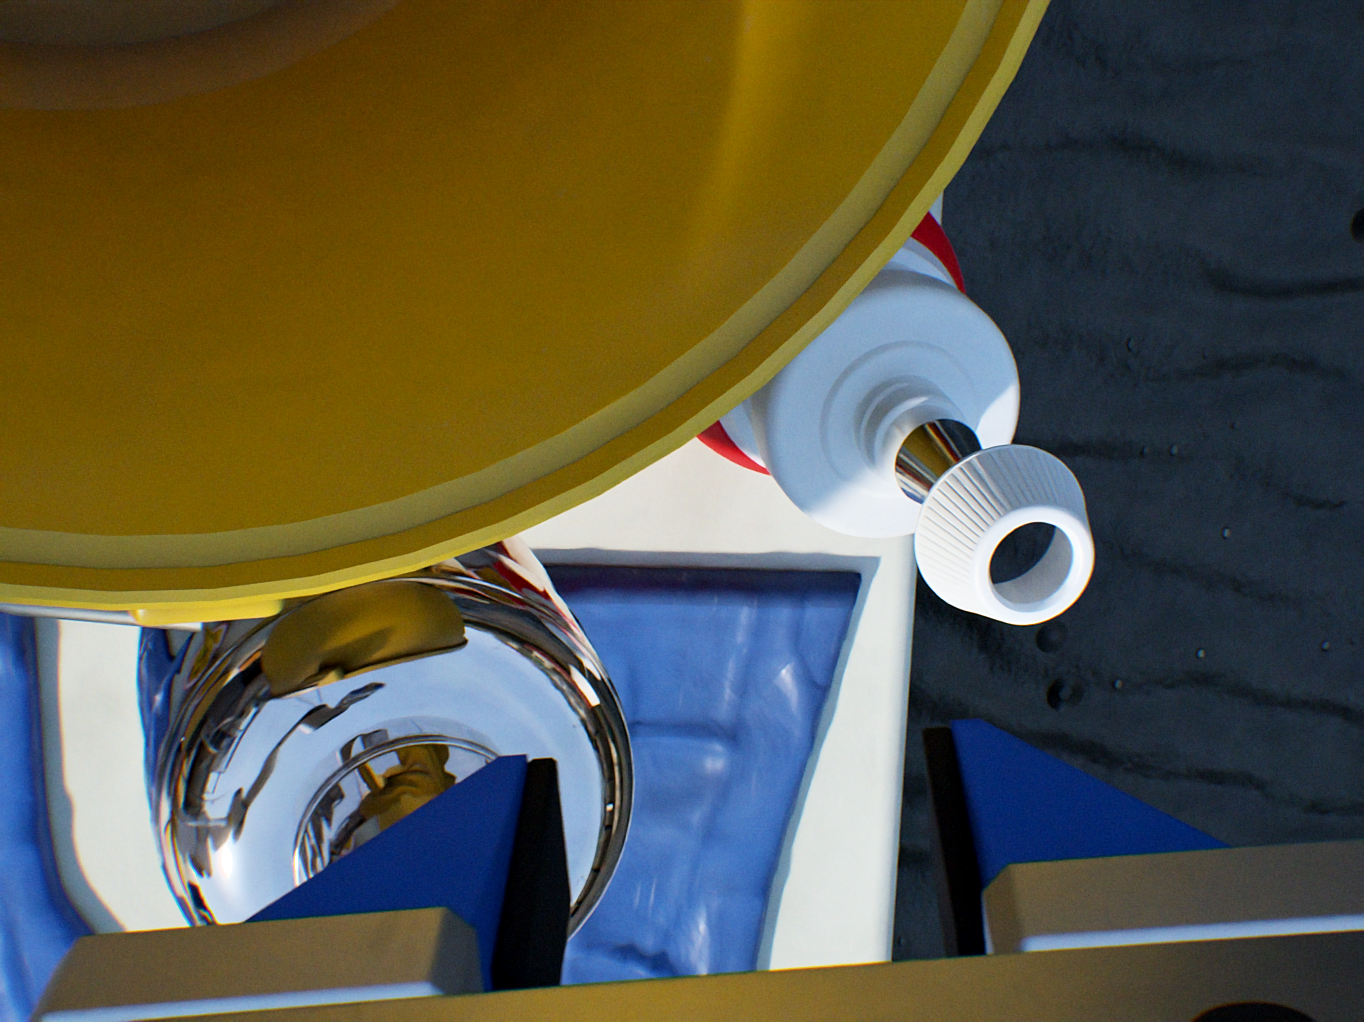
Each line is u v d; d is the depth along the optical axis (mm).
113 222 537
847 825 772
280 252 523
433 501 443
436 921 151
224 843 507
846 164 447
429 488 443
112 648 698
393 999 136
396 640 505
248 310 504
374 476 449
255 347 492
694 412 438
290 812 505
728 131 480
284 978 147
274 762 502
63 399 470
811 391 603
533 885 177
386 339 487
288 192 545
